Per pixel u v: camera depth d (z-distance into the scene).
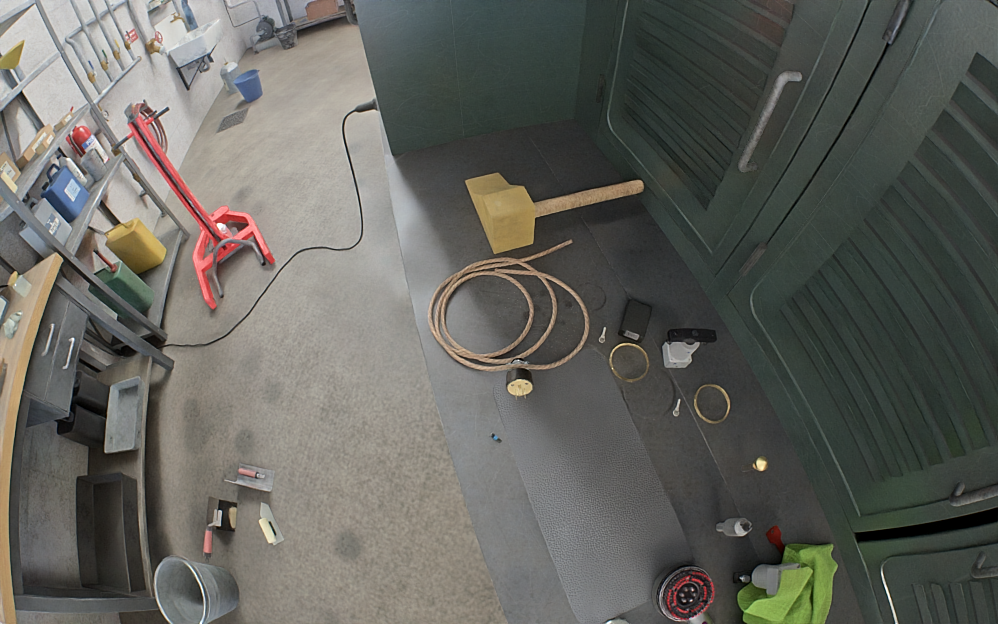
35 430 0.704
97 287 1.067
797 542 0.394
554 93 0.890
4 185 0.528
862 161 0.291
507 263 0.684
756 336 0.542
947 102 0.171
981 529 0.144
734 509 0.440
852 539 0.346
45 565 0.449
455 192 0.803
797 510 0.424
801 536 0.399
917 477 0.252
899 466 0.282
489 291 0.661
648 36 0.567
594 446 0.506
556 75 0.847
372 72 0.692
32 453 0.643
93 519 0.789
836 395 0.387
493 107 0.871
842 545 0.365
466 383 0.567
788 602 0.299
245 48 4.026
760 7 0.336
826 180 0.347
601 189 0.717
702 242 0.621
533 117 0.933
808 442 0.449
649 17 0.542
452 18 0.655
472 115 0.870
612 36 0.668
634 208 0.777
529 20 0.707
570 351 0.596
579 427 0.523
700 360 0.581
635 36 0.601
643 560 0.409
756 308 0.529
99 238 1.416
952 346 0.216
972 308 0.189
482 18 0.675
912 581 0.220
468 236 0.732
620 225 0.749
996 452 0.150
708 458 0.489
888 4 0.184
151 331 1.421
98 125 1.343
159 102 2.105
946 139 0.185
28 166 0.736
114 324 1.071
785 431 0.500
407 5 0.602
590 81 0.820
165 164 1.231
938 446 0.228
